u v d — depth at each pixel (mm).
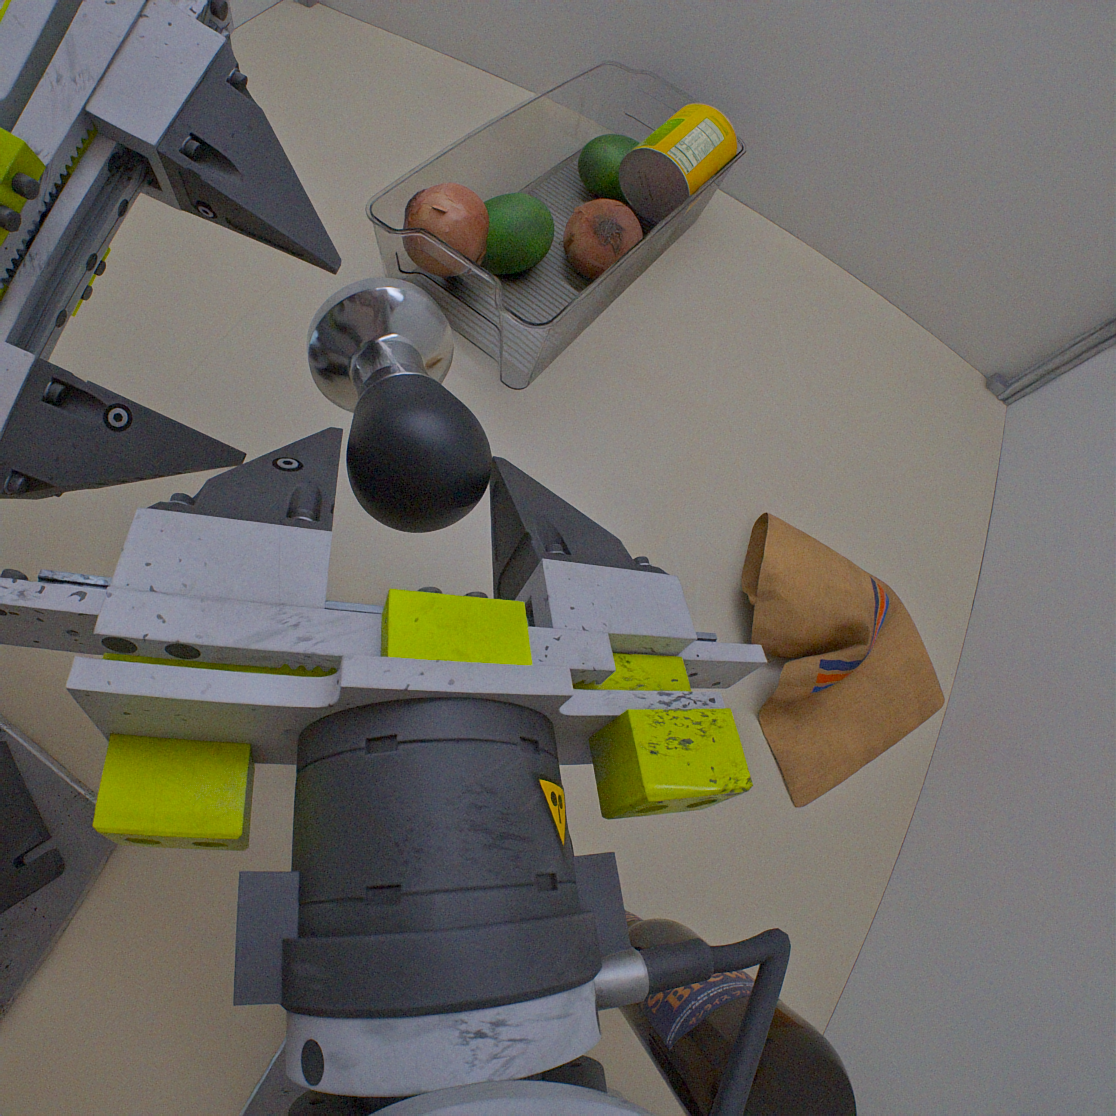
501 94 582
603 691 125
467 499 170
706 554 464
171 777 101
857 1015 359
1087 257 429
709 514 475
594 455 471
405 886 81
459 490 165
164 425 151
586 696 122
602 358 498
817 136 483
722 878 397
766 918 394
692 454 487
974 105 388
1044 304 486
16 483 127
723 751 122
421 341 205
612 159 494
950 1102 273
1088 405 460
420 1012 70
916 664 463
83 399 137
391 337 197
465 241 404
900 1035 319
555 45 526
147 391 419
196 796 101
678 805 120
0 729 324
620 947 103
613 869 112
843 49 404
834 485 507
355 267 482
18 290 127
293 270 471
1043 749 348
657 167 449
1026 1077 252
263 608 104
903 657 463
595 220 458
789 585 410
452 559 427
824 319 565
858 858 418
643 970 98
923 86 396
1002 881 322
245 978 77
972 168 427
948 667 480
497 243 452
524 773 100
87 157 129
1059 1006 255
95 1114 287
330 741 98
